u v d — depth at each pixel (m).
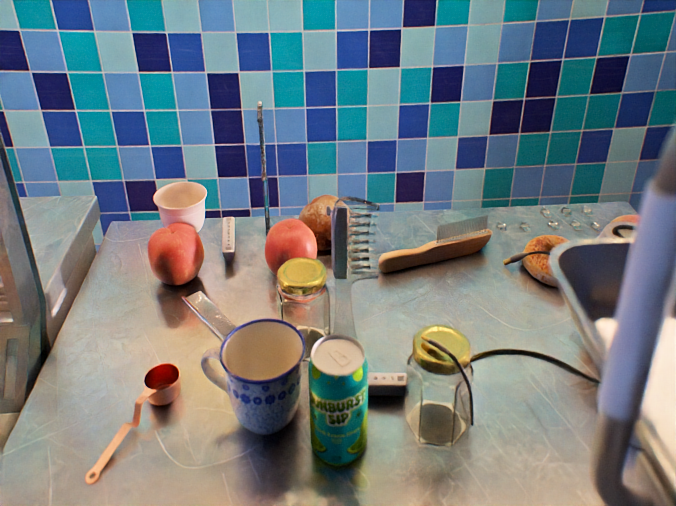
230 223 1.100
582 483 0.712
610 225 0.876
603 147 2.296
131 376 0.845
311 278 0.822
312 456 0.737
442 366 0.694
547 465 0.729
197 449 0.749
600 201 2.391
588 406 0.799
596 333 0.456
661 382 0.485
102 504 0.697
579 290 0.549
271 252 0.973
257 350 0.786
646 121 2.262
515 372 0.843
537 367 0.851
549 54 2.137
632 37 2.131
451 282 1.000
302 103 2.161
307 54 2.090
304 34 2.061
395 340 0.893
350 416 0.693
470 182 2.327
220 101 2.144
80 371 0.855
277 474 0.719
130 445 0.756
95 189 2.263
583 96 2.208
